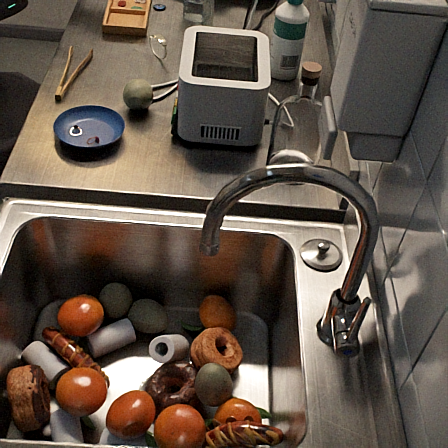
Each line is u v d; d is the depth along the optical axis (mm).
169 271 1061
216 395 924
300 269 948
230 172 1097
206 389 922
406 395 704
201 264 1048
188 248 1023
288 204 1050
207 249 734
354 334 761
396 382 741
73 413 889
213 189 1061
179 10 1522
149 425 876
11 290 942
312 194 1074
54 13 3002
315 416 774
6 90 2325
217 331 1020
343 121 753
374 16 654
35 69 2905
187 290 1093
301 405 804
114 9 1464
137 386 1005
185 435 855
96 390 900
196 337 1018
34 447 715
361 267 753
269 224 1012
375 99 726
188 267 1054
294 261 962
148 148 1125
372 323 816
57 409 920
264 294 1085
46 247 1022
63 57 1321
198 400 973
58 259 1046
